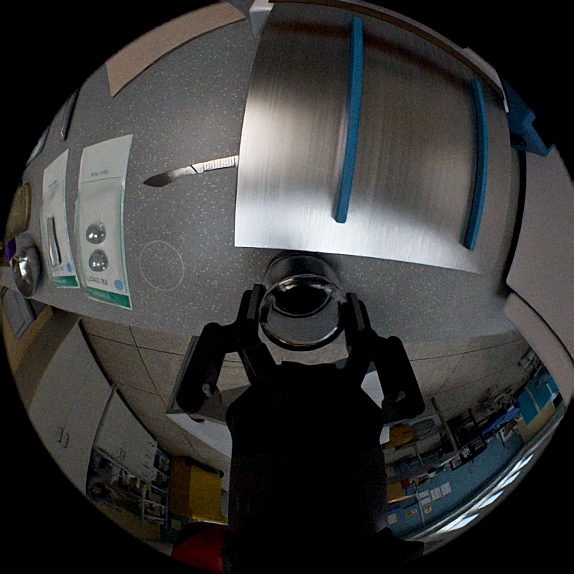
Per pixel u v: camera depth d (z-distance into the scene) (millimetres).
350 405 96
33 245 142
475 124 84
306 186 112
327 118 93
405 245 131
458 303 253
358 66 68
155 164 150
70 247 168
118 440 1332
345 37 59
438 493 2562
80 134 99
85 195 144
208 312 229
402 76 74
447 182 111
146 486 1551
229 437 434
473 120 83
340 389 103
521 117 51
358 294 231
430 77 70
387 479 1277
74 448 583
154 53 70
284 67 74
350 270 217
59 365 810
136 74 82
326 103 88
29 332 660
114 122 112
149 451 1922
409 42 52
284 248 128
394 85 79
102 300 205
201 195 172
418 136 96
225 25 71
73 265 179
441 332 275
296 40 62
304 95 85
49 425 399
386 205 119
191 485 2160
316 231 124
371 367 347
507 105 60
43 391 502
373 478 58
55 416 537
